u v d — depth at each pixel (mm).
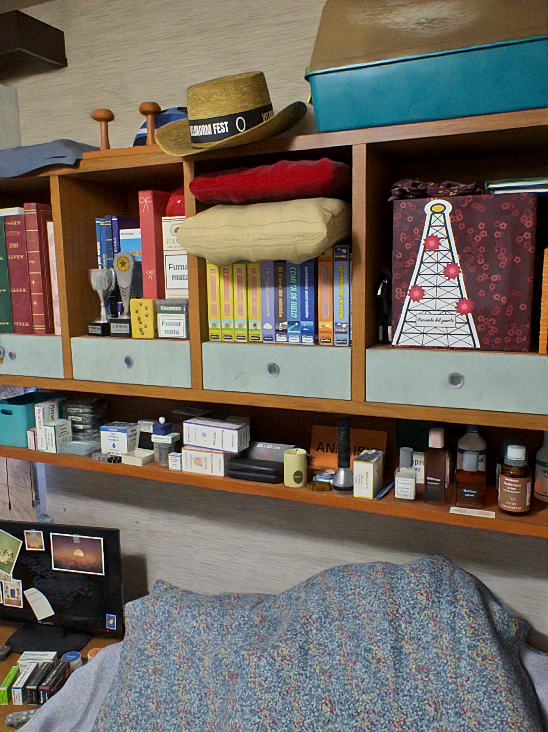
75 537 1724
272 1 1458
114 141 1700
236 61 1518
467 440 1332
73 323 1535
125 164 1380
